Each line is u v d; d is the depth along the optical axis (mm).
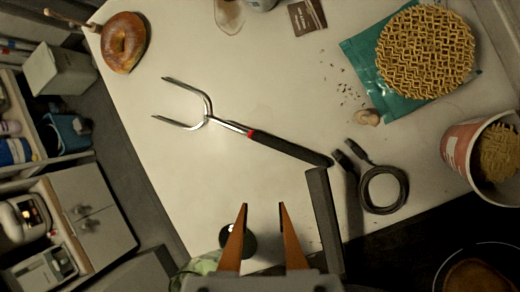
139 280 1284
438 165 322
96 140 1598
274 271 407
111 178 1609
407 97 293
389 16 294
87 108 1582
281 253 405
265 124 379
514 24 246
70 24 535
